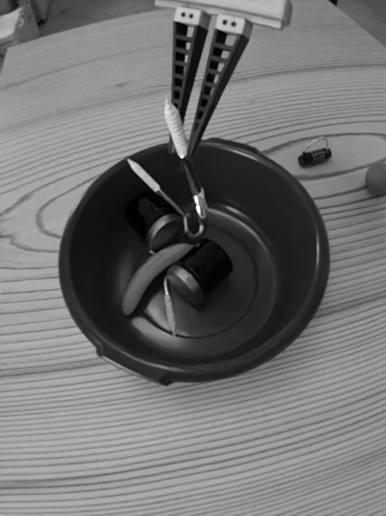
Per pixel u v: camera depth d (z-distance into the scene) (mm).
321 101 810
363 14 2806
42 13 2975
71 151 777
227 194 627
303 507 400
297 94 828
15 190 731
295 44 963
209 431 466
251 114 796
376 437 436
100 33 1086
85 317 420
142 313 564
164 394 498
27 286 606
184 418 478
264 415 471
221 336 535
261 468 434
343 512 389
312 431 452
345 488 406
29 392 509
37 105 891
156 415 483
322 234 454
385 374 481
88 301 472
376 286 556
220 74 261
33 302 589
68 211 686
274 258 592
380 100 807
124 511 415
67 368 526
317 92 830
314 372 496
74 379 517
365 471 414
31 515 412
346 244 601
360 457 425
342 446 436
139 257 617
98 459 454
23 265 630
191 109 819
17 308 585
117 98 868
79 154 769
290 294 516
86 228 527
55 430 478
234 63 263
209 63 261
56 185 726
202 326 544
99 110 848
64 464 451
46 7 3120
